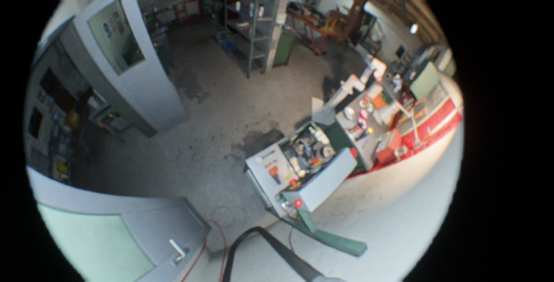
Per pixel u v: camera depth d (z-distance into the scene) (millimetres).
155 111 1549
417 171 303
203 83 2471
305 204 424
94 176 1439
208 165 1797
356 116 1212
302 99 2410
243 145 1954
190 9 3939
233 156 1874
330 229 655
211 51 2984
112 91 958
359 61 3582
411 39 1676
